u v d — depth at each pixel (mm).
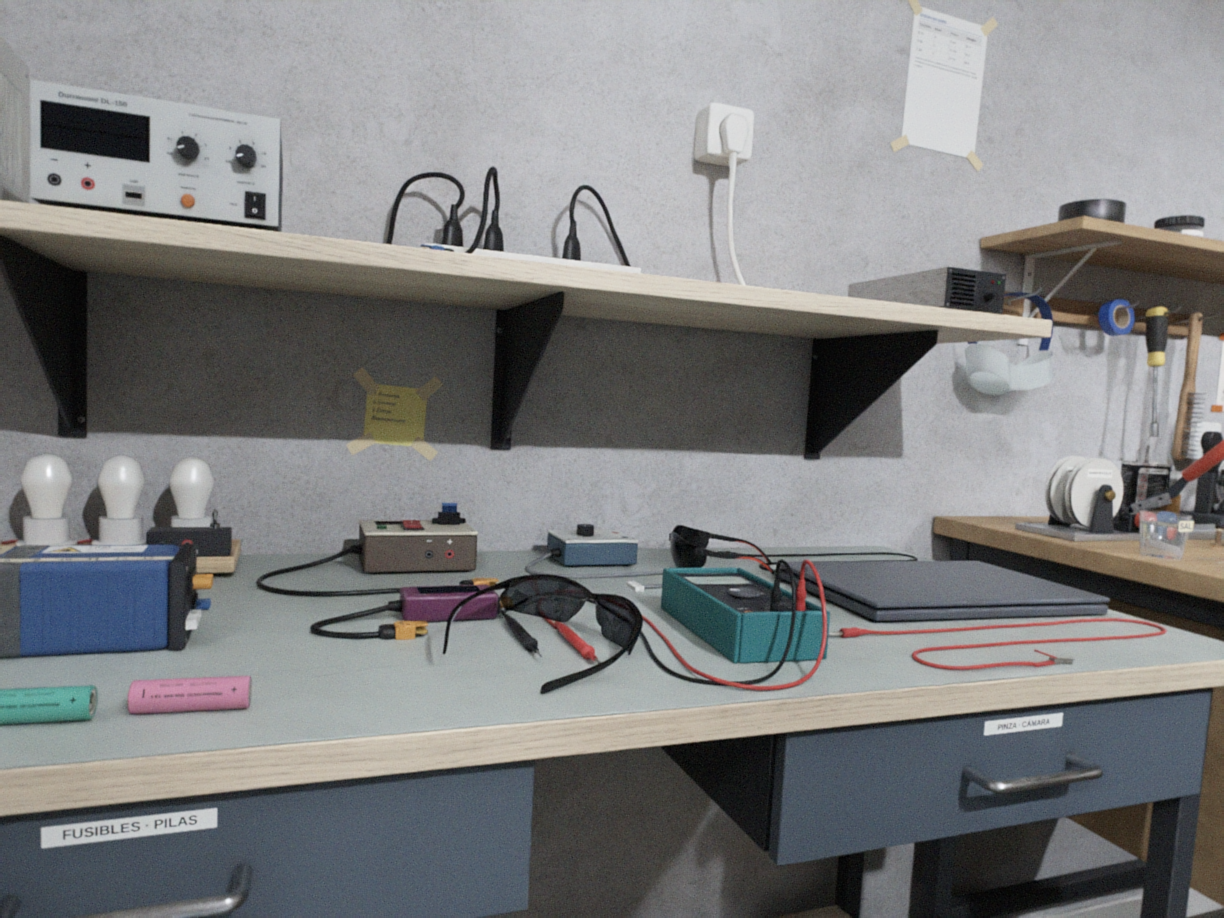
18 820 471
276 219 763
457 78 1080
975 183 1390
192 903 476
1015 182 1420
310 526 1070
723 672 686
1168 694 806
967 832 730
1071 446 1525
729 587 826
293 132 1018
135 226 711
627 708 594
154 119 721
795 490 1324
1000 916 1577
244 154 736
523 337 1033
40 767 463
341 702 576
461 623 787
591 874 1261
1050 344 1483
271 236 749
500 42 1095
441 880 564
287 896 528
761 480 1300
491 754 555
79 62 935
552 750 570
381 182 1060
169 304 989
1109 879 1585
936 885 1425
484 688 618
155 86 963
